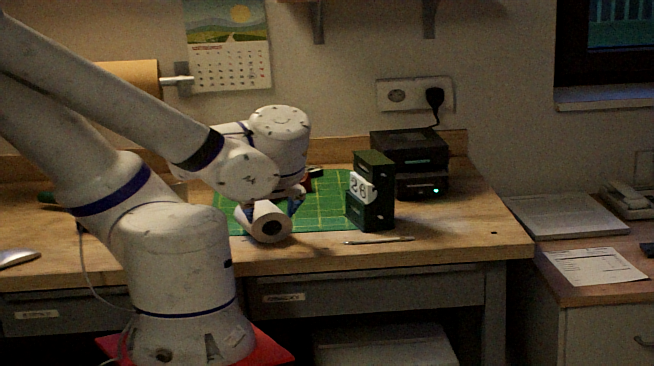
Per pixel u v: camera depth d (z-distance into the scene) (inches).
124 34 97.24
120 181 69.71
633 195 101.56
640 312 87.63
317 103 102.19
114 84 62.96
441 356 95.23
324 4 97.70
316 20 98.14
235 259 81.51
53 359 104.85
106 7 95.92
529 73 102.81
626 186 104.16
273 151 73.60
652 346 89.39
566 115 105.28
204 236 65.36
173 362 68.03
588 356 89.25
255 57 99.22
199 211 68.04
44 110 66.60
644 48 107.98
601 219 100.20
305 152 75.56
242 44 98.52
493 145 106.07
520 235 84.34
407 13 98.85
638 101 104.07
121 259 68.30
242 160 66.65
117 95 62.98
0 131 67.36
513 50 101.55
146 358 68.60
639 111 105.83
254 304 84.84
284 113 74.09
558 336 88.83
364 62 100.70
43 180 102.56
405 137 95.29
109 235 70.52
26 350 106.93
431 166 93.95
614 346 89.01
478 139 105.60
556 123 105.59
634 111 105.78
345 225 87.63
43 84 61.27
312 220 89.04
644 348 89.41
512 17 100.00
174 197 73.00
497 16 99.81
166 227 65.40
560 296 85.65
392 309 86.30
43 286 80.46
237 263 81.12
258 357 70.06
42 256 83.46
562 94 106.51
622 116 105.91
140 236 64.81
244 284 84.67
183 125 65.55
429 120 104.13
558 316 88.08
